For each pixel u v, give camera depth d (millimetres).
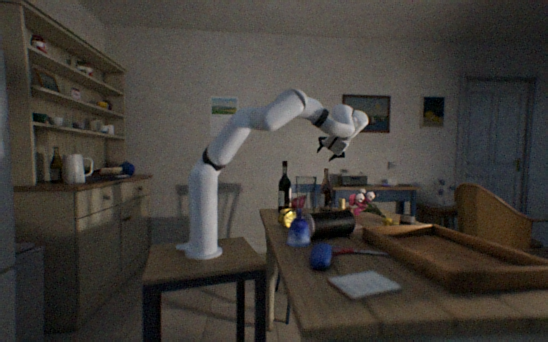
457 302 623
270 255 1691
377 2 2409
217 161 953
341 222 1116
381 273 774
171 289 806
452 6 2485
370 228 1090
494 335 640
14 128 1647
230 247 1062
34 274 1455
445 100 3235
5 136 954
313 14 2612
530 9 2584
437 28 2885
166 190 3021
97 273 1939
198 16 2671
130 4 2489
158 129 2975
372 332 540
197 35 2954
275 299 2131
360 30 2928
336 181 3191
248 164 3087
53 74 2113
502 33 3030
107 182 2009
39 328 1500
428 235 1120
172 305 2035
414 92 3215
